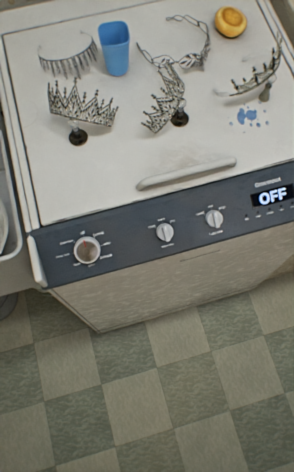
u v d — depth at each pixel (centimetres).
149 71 92.4
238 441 152.9
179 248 83.7
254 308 169.8
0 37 96.3
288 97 89.9
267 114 88.4
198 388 159.3
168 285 112.4
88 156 85.1
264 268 130.4
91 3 100.0
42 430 154.5
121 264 82.6
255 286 163.1
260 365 162.1
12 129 88.0
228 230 84.5
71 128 87.4
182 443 152.8
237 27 92.5
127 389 159.3
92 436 153.8
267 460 150.7
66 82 91.5
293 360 162.7
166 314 165.5
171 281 108.6
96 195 82.0
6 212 114.1
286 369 161.6
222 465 150.3
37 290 172.8
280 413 156.1
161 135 86.7
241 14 93.5
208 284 128.7
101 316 127.8
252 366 162.0
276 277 174.3
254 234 87.8
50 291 85.3
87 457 151.4
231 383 159.9
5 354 164.0
